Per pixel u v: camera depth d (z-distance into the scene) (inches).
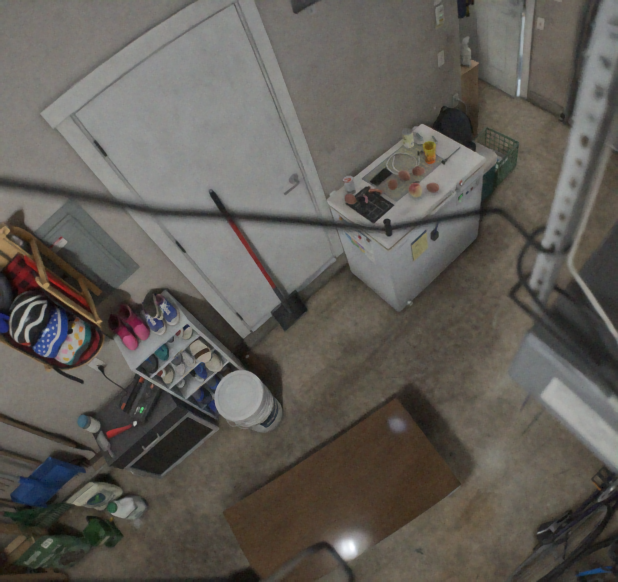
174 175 79.38
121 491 118.87
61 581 7.01
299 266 122.75
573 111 132.84
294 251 117.14
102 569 109.62
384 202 100.41
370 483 88.43
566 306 19.39
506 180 135.08
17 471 97.90
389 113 105.63
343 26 79.74
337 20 77.90
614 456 18.78
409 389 113.07
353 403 115.47
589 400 17.87
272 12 68.81
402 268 106.80
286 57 77.26
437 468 86.07
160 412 99.61
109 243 78.98
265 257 111.20
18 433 91.00
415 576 90.65
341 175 109.63
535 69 135.74
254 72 75.41
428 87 108.15
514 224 14.85
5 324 59.27
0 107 50.91
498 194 133.40
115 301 88.70
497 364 109.32
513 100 151.58
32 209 64.45
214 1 60.50
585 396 17.99
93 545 105.51
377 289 124.11
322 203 111.13
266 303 123.77
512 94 150.98
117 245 80.47
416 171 99.82
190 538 108.81
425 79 105.34
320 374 121.88
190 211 9.27
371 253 107.02
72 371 91.99
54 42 50.28
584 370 17.77
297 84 83.16
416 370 114.93
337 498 88.72
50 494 98.63
